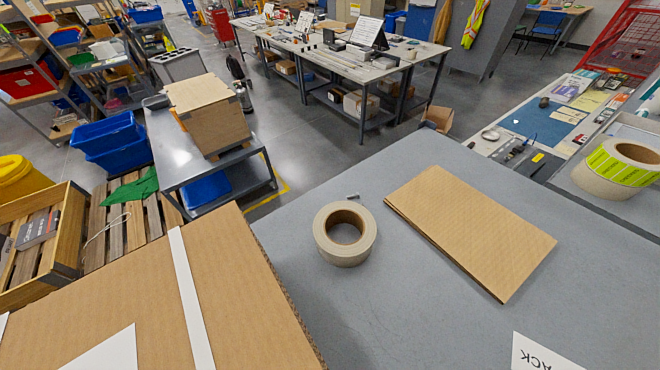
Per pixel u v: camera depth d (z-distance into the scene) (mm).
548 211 434
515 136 1415
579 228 405
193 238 229
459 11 3581
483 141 1427
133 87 3857
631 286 335
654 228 446
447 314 327
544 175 1026
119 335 172
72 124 3517
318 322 331
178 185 1753
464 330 312
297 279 376
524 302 331
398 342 308
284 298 184
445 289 350
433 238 394
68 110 3590
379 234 424
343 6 5535
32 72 2843
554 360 283
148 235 2007
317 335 320
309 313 340
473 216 420
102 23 4135
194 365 157
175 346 165
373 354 301
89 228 2078
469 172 519
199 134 1688
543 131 1453
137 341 169
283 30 3929
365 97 2409
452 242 387
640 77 1766
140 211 2182
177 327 174
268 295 186
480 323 316
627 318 308
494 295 328
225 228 235
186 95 1727
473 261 362
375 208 467
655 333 295
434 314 328
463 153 566
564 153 1302
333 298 352
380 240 416
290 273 384
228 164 1907
